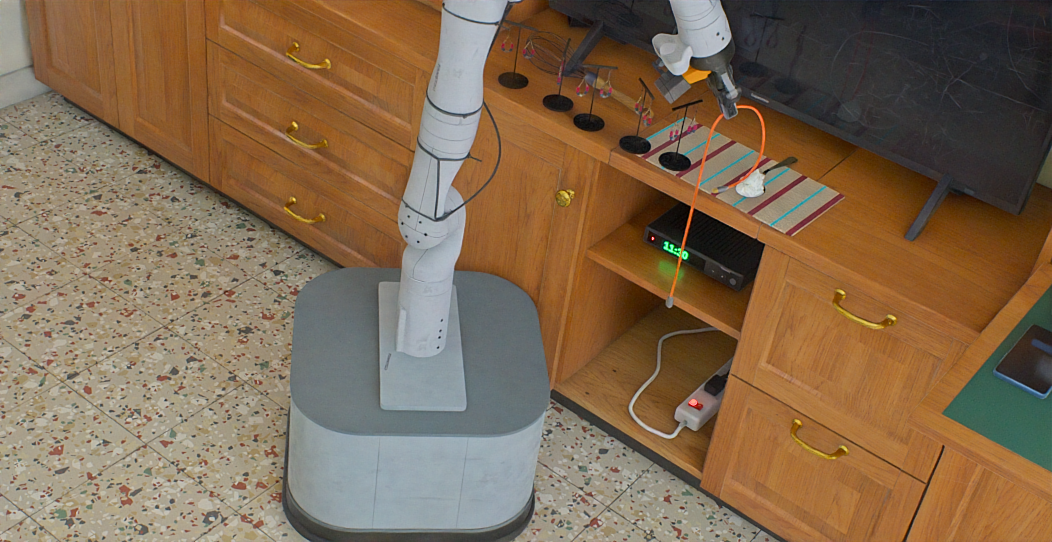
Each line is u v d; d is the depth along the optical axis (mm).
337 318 2491
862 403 2241
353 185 2835
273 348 2854
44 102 3519
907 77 2216
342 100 2742
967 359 1881
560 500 2599
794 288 2234
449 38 2010
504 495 2407
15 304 2871
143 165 3345
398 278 2611
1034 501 2113
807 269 2192
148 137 3242
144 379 2733
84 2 3173
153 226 3149
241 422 2666
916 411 1777
